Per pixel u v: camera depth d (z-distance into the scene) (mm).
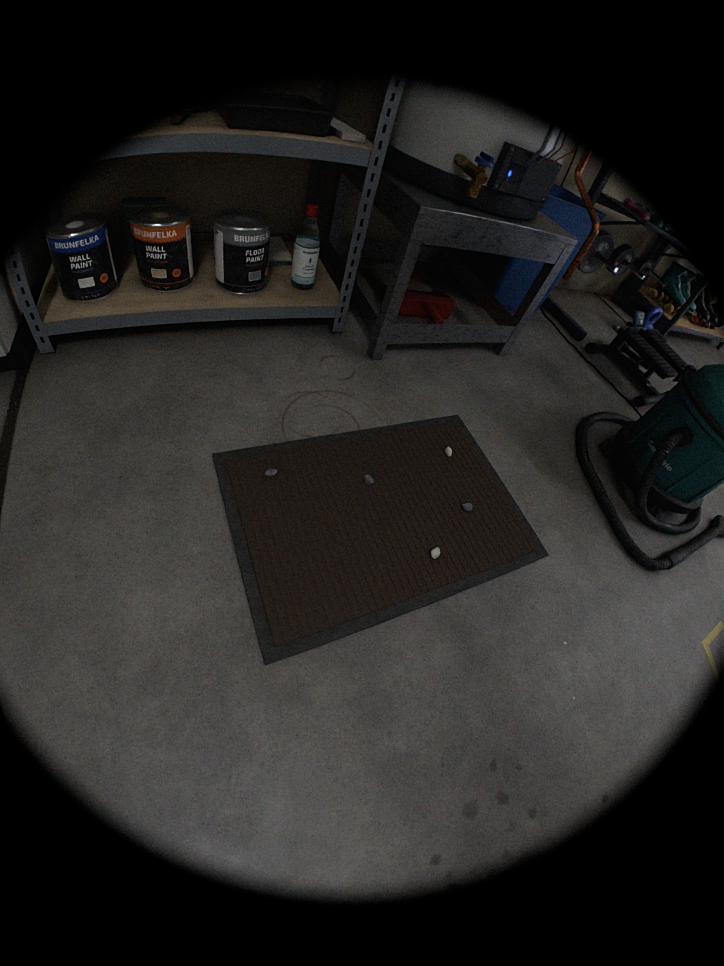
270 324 1151
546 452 1102
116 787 475
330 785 547
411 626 723
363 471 900
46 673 536
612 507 994
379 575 760
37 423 782
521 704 679
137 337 999
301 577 722
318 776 551
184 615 643
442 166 812
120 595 635
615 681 741
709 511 1158
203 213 1122
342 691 632
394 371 1152
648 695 736
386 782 565
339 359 1126
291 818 510
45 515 677
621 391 1441
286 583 710
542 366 1382
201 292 1011
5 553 618
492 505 930
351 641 683
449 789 574
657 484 1007
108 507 718
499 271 1395
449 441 1022
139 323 937
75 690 535
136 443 813
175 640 617
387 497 872
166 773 506
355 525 811
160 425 853
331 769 561
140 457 796
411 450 973
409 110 772
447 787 576
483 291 1384
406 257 886
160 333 1027
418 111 754
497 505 932
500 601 794
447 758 603
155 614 632
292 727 584
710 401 825
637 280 1898
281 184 1125
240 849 469
